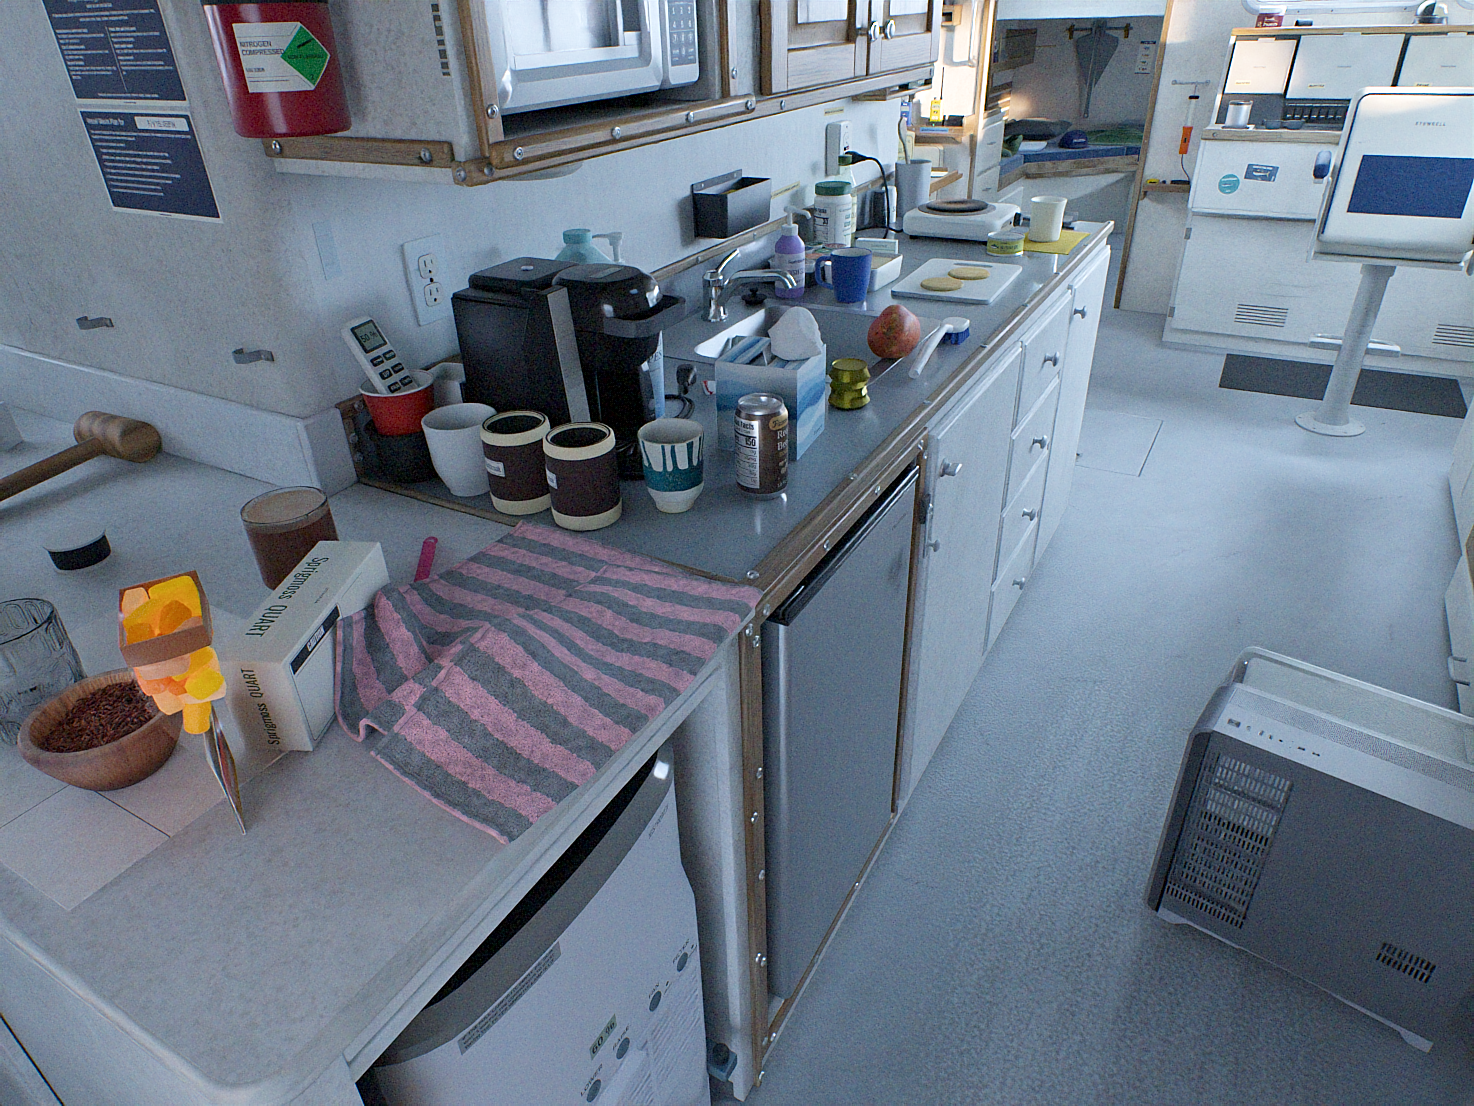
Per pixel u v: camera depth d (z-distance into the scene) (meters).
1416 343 3.904
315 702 0.798
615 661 0.876
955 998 1.563
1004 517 2.055
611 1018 0.970
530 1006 0.833
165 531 1.155
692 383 1.526
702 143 1.806
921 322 1.778
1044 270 2.084
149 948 0.635
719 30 1.245
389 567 1.061
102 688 0.797
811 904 1.449
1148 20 6.336
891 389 1.487
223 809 0.744
